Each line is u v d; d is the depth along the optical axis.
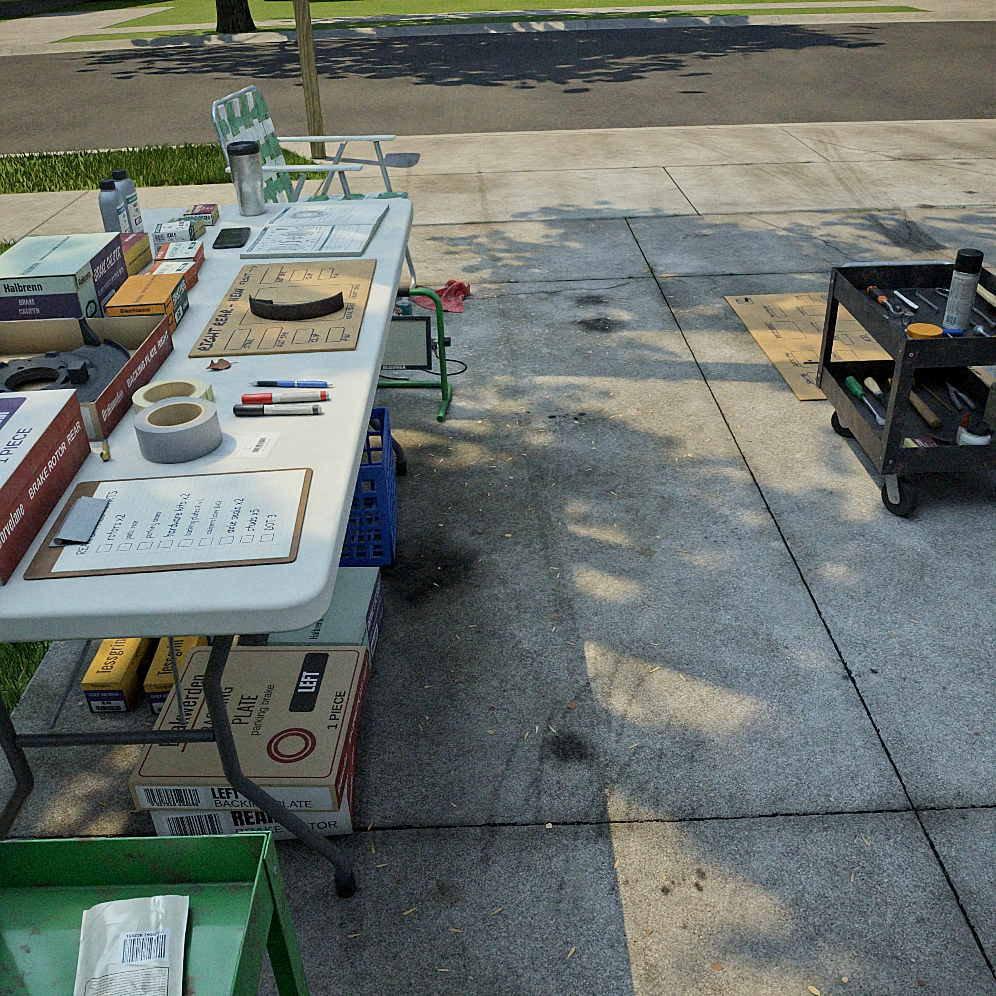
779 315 3.850
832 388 2.834
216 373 1.636
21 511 1.173
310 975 1.493
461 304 4.055
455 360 3.556
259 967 0.921
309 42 6.366
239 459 1.369
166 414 1.420
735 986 1.456
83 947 0.932
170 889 1.008
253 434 1.434
